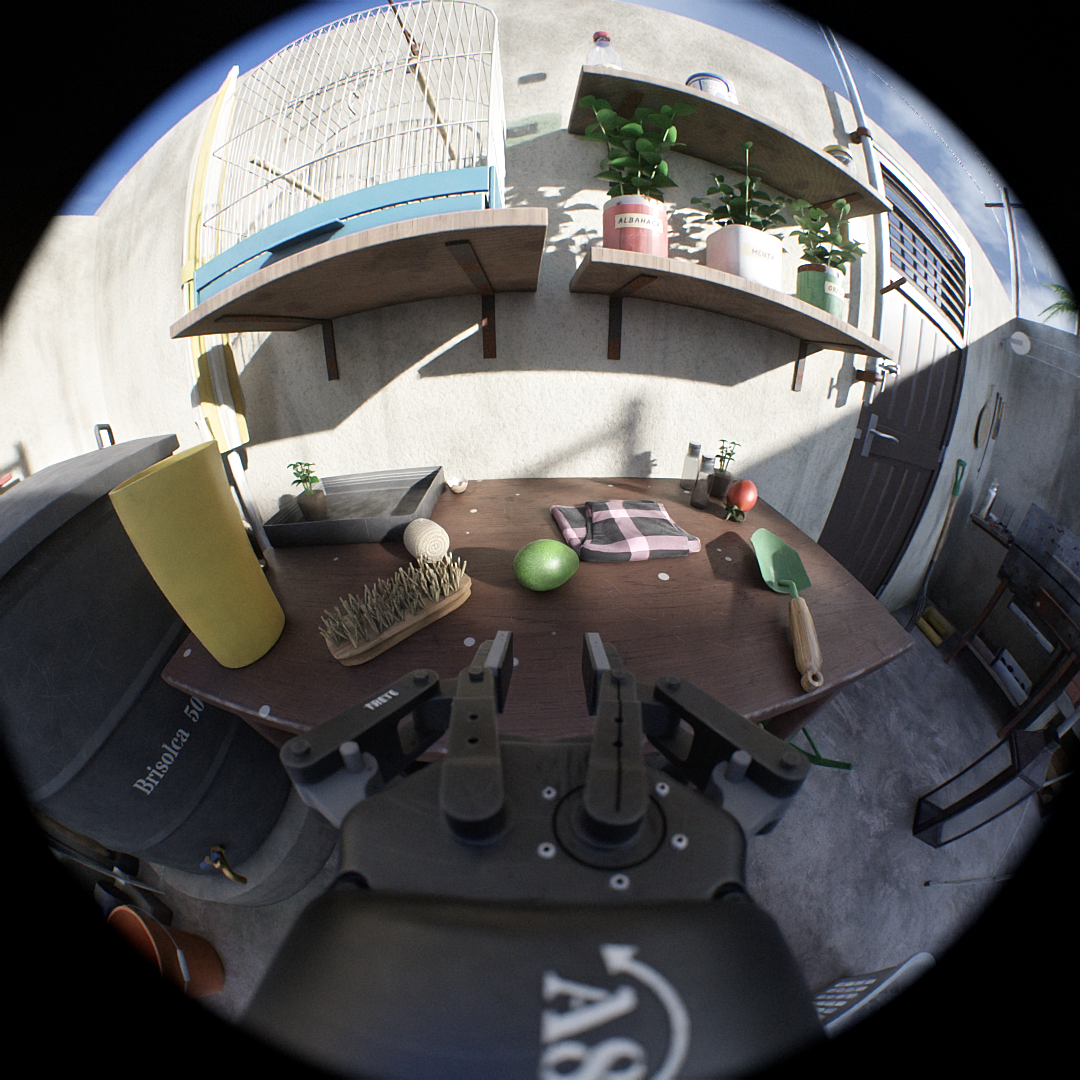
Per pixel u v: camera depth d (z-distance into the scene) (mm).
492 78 96
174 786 191
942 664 750
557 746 68
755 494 480
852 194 182
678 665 260
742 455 657
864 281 377
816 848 410
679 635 292
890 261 325
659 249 316
